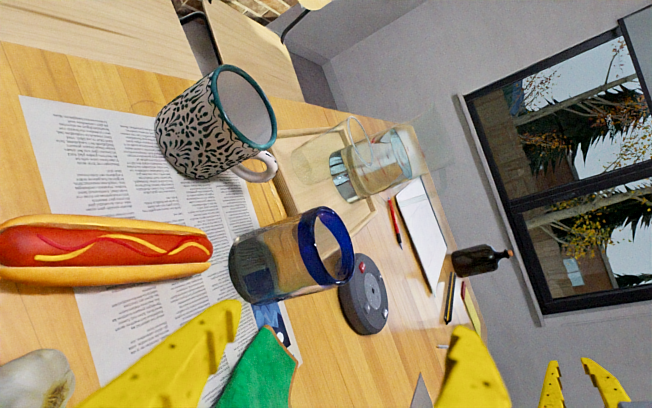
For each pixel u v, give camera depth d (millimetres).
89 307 235
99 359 230
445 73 2575
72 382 196
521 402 2781
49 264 203
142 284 271
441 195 2750
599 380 242
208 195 360
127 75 321
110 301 247
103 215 262
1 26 506
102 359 232
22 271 188
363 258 566
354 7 2253
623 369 2434
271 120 354
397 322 692
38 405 170
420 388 688
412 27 2614
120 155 289
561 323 2550
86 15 633
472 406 66
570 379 2594
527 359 2700
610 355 2453
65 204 242
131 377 69
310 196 531
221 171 352
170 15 829
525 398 2761
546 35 2272
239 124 375
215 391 297
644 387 2400
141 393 65
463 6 2445
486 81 2469
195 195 345
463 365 76
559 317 2548
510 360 2757
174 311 287
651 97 2096
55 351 187
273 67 1202
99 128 281
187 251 279
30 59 252
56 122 254
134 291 264
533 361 2683
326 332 468
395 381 602
